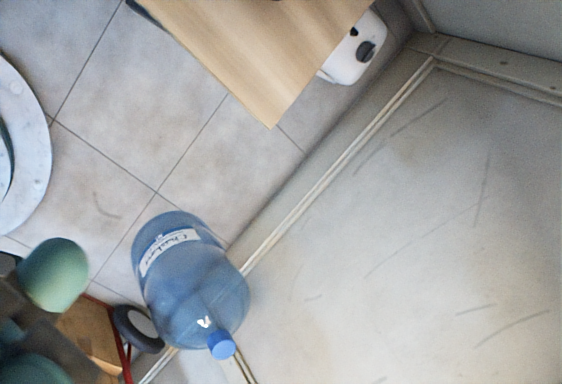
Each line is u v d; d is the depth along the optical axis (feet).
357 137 4.081
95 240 4.513
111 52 3.526
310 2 1.487
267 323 4.282
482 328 2.872
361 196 3.929
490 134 3.240
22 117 3.532
